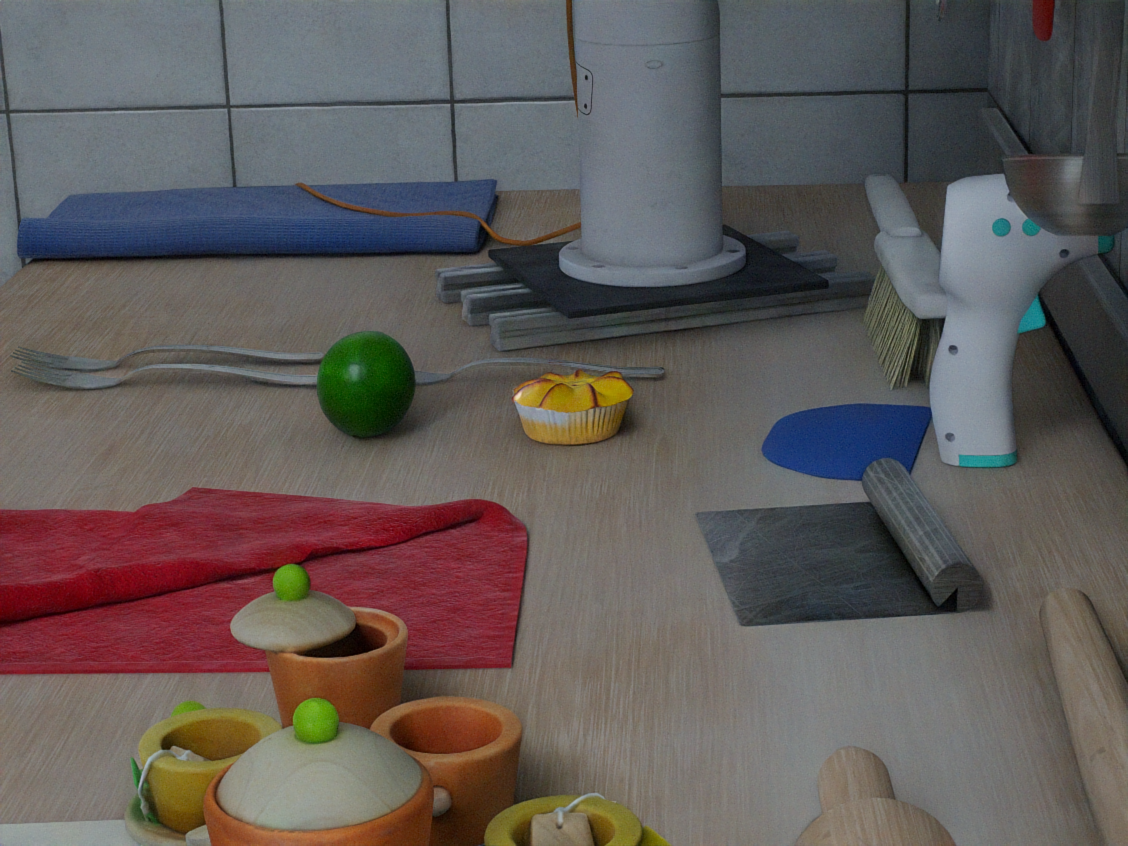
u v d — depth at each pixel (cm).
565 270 155.7
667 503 120.3
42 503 123.4
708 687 98.4
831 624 104.5
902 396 136.6
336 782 73.2
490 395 139.4
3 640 105.1
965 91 204.6
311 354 147.6
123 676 101.4
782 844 85.1
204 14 205.9
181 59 207.2
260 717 87.8
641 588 109.3
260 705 98.1
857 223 179.2
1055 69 164.9
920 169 206.9
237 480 125.9
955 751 91.9
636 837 78.0
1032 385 137.9
